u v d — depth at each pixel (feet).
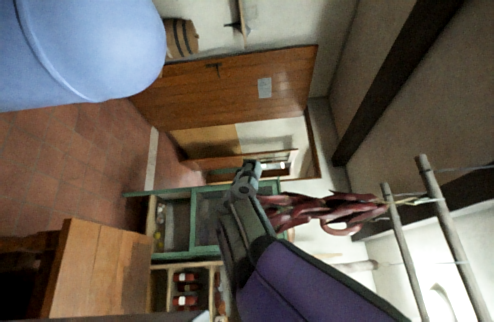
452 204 3.321
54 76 2.584
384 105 5.362
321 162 8.759
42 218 4.862
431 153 4.180
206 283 7.567
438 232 4.198
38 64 2.503
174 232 8.322
